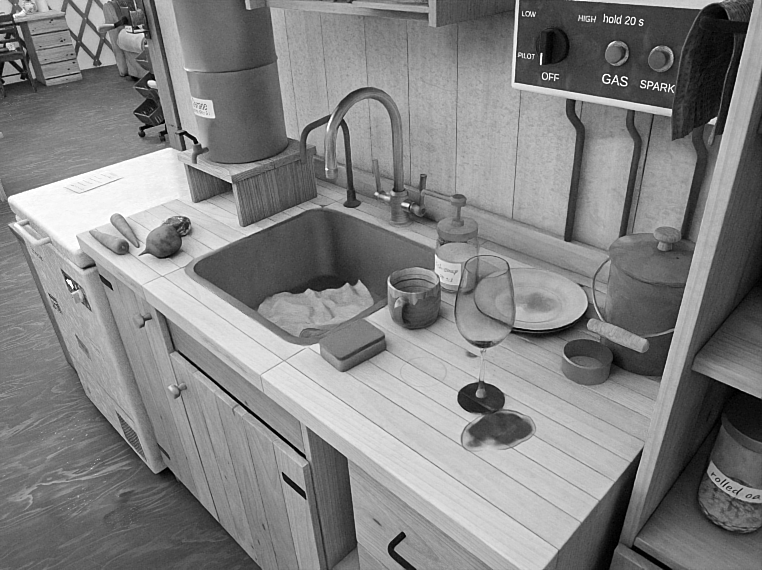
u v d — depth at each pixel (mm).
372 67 1382
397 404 898
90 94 6627
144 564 1688
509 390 910
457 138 1288
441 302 1122
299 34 1516
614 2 794
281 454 1108
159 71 2105
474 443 823
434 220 1412
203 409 1344
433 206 1396
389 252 1379
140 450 1919
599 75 850
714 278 604
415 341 1025
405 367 968
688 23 740
